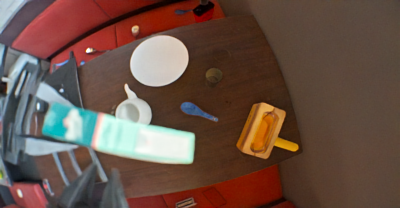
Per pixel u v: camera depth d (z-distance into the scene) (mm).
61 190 530
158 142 163
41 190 889
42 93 118
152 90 550
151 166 539
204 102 548
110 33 850
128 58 555
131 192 534
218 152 541
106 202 117
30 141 102
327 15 230
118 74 553
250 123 490
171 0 842
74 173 536
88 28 745
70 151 524
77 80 527
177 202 806
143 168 538
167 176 537
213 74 524
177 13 846
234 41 557
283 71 545
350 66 233
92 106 548
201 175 537
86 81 552
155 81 528
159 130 169
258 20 556
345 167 300
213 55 555
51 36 597
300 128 539
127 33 849
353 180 260
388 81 138
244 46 556
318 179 447
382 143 169
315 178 468
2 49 353
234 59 554
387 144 153
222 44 556
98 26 828
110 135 137
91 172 146
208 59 554
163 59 544
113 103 548
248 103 547
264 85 550
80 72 554
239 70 552
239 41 557
